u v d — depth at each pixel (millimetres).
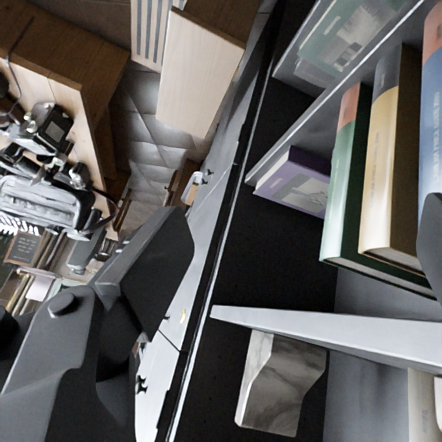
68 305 57
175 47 742
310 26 599
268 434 497
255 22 1058
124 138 2028
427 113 215
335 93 352
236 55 719
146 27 936
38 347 51
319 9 567
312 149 459
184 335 536
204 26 679
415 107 262
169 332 691
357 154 297
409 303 452
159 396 550
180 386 512
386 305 489
